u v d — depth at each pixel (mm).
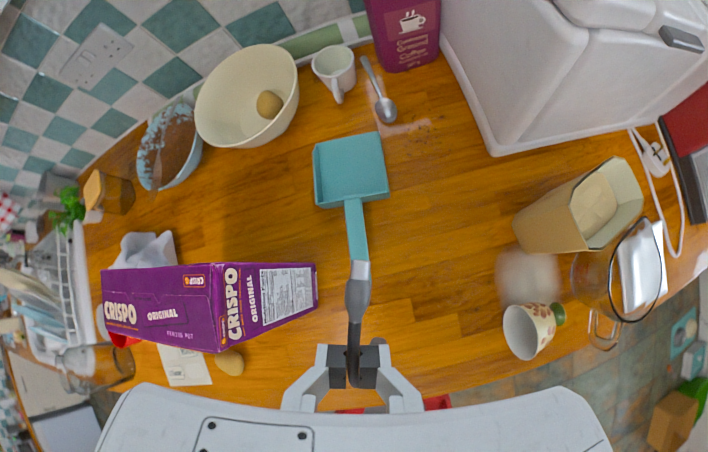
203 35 367
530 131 251
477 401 1077
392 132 373
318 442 78
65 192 410
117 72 356
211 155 446
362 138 379
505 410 81
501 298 318
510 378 1052
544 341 245
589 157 298
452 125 354
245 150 428
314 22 411
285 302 276
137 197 490
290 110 336
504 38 177
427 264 346
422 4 250
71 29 215
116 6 233
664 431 529
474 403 1079
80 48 254
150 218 472
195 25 340
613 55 110
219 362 364
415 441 76
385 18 267
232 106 405
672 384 687
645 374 798
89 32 244
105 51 291
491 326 317
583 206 206
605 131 270
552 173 313
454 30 272
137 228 480
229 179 430
